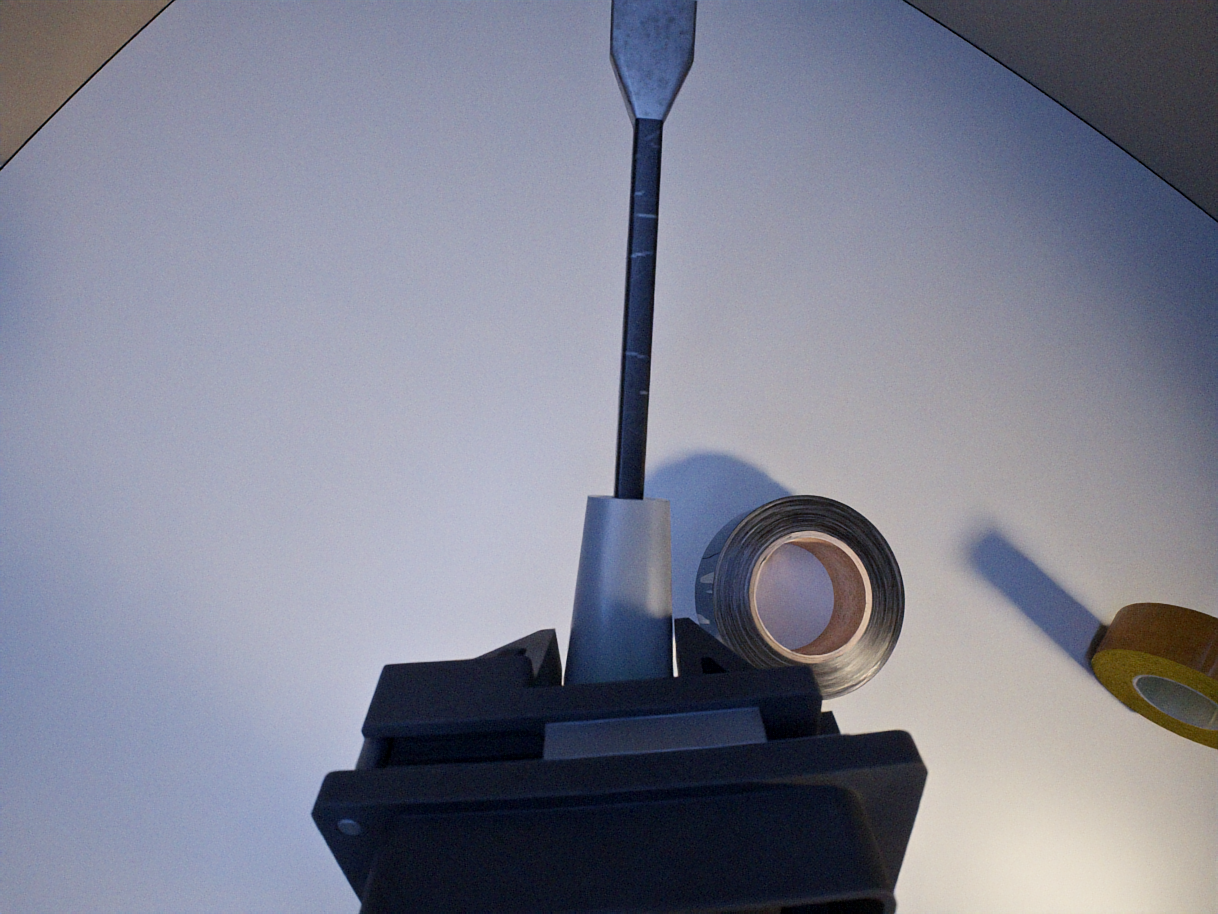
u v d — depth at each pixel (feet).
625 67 0.593
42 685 1.349
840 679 1.375
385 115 1.729
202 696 1.384
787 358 1.693
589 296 1.674
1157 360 1.822
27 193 1.583
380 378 1.575
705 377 1.659
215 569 1.444
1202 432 1.788
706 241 1.741
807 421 1.662
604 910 0.305
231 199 1.634
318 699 1.410
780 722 0.407
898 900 1.437
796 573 1.577
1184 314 1.870
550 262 1.683
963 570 1.622
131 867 1.292
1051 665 1.593
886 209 1.824
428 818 0.356
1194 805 1.551
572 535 1.543
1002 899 1.458
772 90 1.873
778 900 0.300
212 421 1.512
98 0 1.555
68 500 1.439
